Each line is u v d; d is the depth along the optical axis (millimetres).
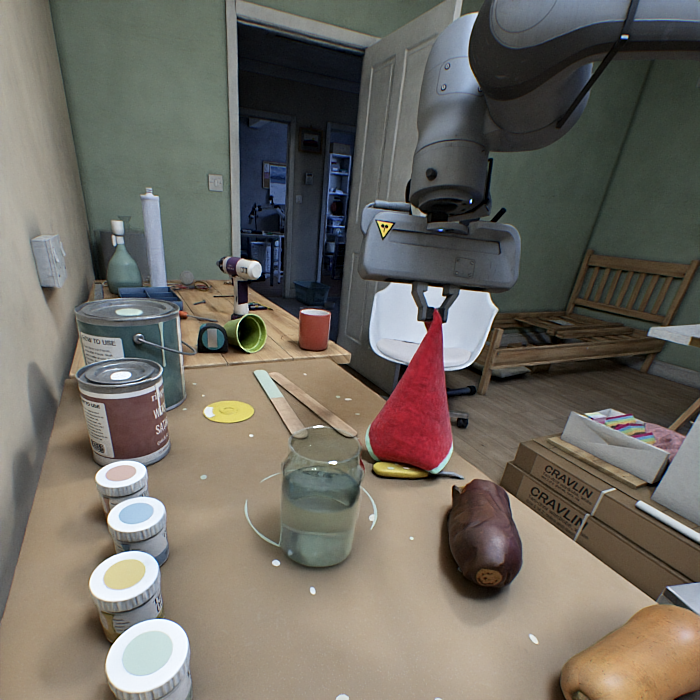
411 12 2512
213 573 387
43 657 305
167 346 639
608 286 3865
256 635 333
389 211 490
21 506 498
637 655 284
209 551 411
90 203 2315
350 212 2908
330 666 313
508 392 2983
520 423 2522
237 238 2698
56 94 1635
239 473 536
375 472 548
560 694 305
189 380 805
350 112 4865
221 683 297
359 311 2986
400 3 2468
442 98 449
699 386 3322
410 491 524
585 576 412
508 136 452
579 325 3513
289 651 322
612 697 265
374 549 429
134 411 494
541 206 3558
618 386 3265
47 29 1655
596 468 1589
